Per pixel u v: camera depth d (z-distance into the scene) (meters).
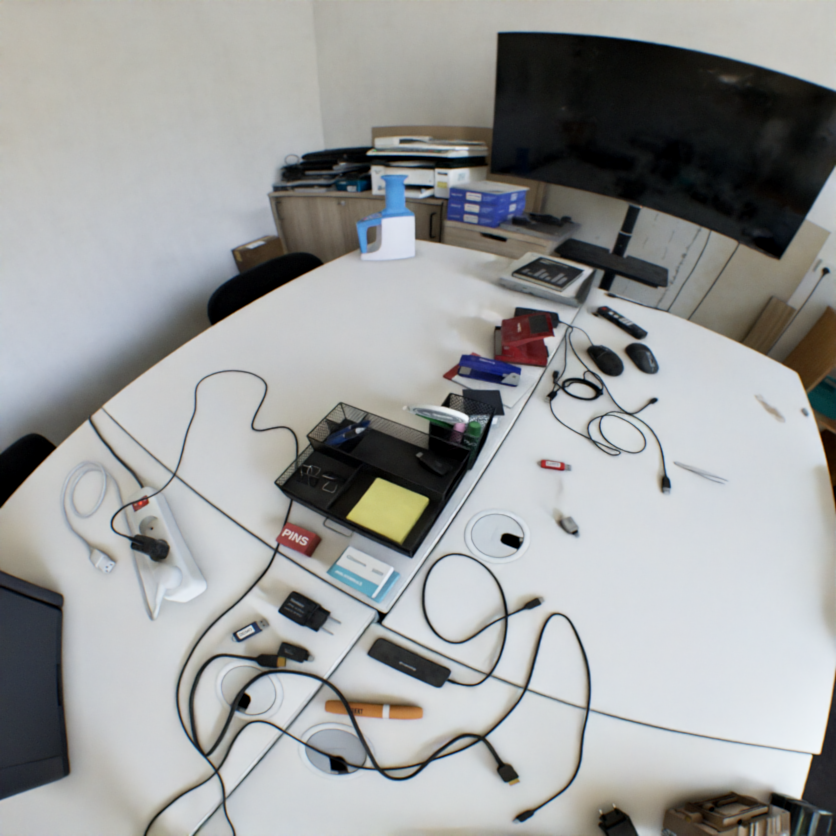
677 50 0.387
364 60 1.013
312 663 0.345
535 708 0.320
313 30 0.870
